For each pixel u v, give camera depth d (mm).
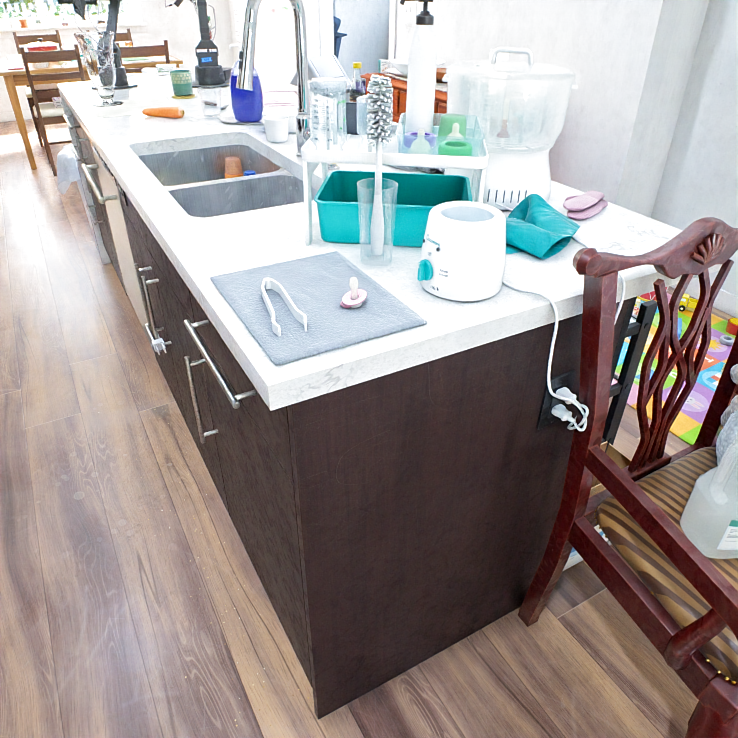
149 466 1924
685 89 2769
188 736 1240
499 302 945
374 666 1278
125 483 1857
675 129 2871
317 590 1024
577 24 2828
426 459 990
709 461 1263
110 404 2193
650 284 1066
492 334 913
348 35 7716
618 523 1126
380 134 946
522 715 1290
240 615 1484
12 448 1980
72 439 2025
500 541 1276
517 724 1274
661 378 1140
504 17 3222
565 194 1424
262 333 839
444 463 1022
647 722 1278
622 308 1059
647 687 1344
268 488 1058
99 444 2007
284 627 1327
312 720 1275
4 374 2341
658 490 1187
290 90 2594
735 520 978
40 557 1614
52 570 1580
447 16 3623
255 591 1543
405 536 1077
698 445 1376
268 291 949
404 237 1113
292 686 1336
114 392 2255
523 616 1475
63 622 1453
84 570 1583
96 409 2166
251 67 1423
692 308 2847
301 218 1248
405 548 1098
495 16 3277
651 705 1309
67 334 2606
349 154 1016
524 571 1419
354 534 995
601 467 1046
